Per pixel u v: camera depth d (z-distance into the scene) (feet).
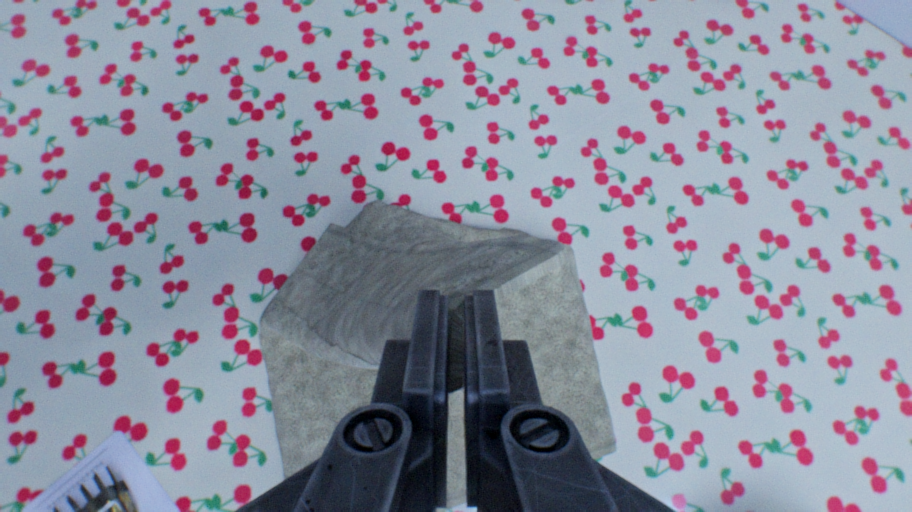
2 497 1.074
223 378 1.148
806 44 1.420
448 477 1.096
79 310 1.178
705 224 1.275
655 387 1.169
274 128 1.310
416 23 1.403
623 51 1.398
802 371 1.188
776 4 1.452
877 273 1.254
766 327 1.212
